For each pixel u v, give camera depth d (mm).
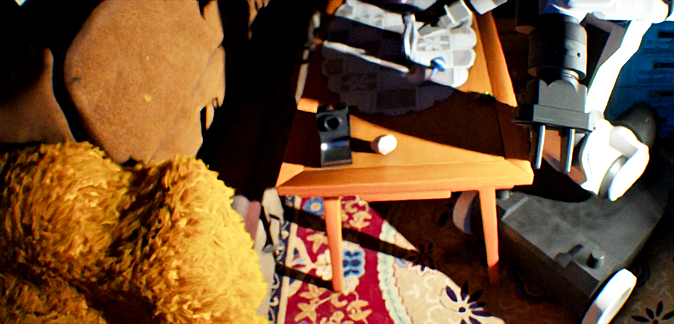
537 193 1504
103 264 907
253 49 2046
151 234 963
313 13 2771
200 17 1519
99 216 994
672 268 1361
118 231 978
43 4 1423
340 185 1196
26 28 953
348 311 1504
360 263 1638
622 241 1303
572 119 678
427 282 1539
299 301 1564
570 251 1297
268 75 1869
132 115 1175
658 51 1574
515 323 1371
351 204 1841
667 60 1565
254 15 1987
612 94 1734
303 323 1500
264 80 1845
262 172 1564
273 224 1670
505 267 1524
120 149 1146
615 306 1281
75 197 996
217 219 1079
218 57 1620
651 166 1458
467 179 1142
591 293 1190
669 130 1799
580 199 1451
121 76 1147
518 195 1457
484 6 1099
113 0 1179
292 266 1673
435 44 1592
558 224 1374
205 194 1066
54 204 952
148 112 1230
